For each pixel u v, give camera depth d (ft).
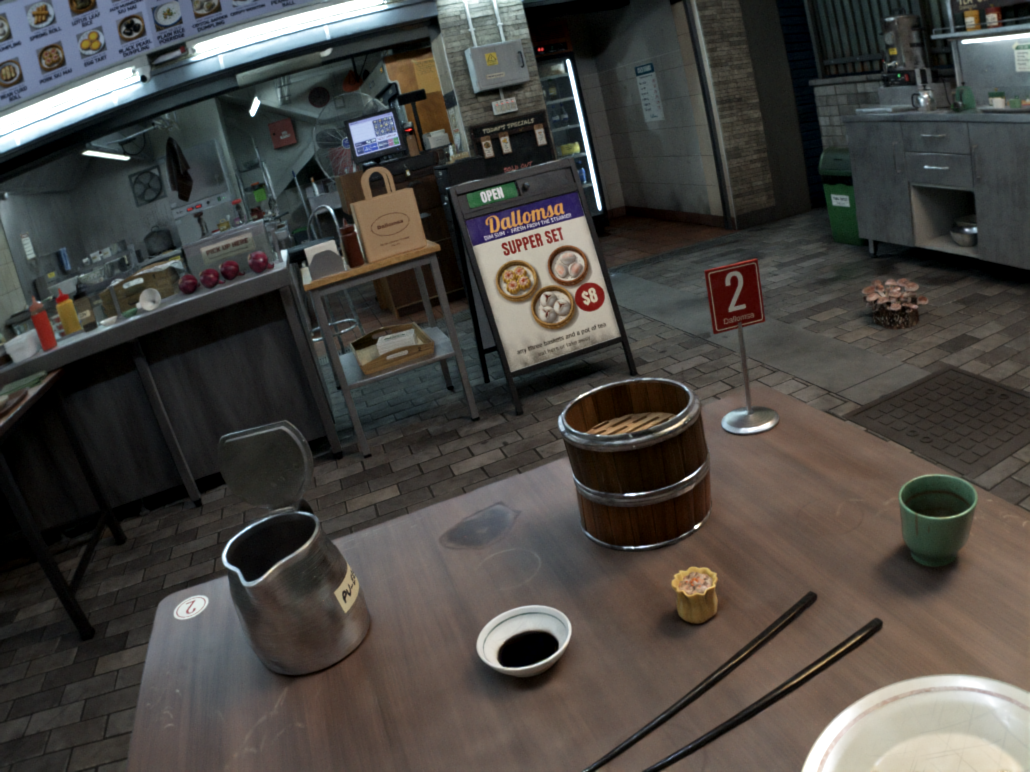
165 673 1.958
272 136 28.201
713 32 16.104
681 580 1.780
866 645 1.500
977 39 9.936
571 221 9.748
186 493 9.773
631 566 2.036
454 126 15.700
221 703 1.794
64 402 7.912
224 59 12.828
